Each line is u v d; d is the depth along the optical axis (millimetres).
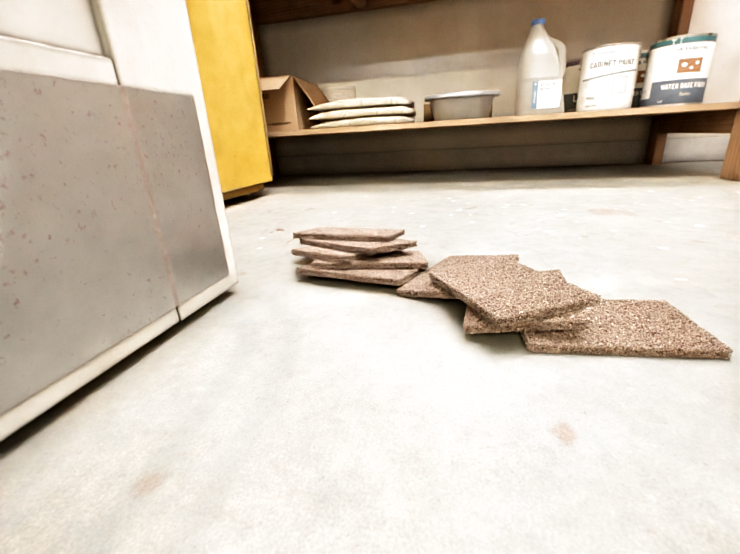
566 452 227
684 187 1084
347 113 1459
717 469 211
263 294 491
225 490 215
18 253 248
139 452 246
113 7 312
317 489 213
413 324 391
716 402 260
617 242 621
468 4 1712
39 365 262
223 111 1111
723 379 283
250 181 1259
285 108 1571
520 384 290
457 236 711
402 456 231
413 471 220
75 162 283
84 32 297
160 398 298
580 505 195
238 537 189
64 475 231
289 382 308
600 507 194
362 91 1946
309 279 534
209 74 1048
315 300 463
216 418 272
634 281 465
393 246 524
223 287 468
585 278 483
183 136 393
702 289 433
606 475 211
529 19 1679
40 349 263
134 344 341
